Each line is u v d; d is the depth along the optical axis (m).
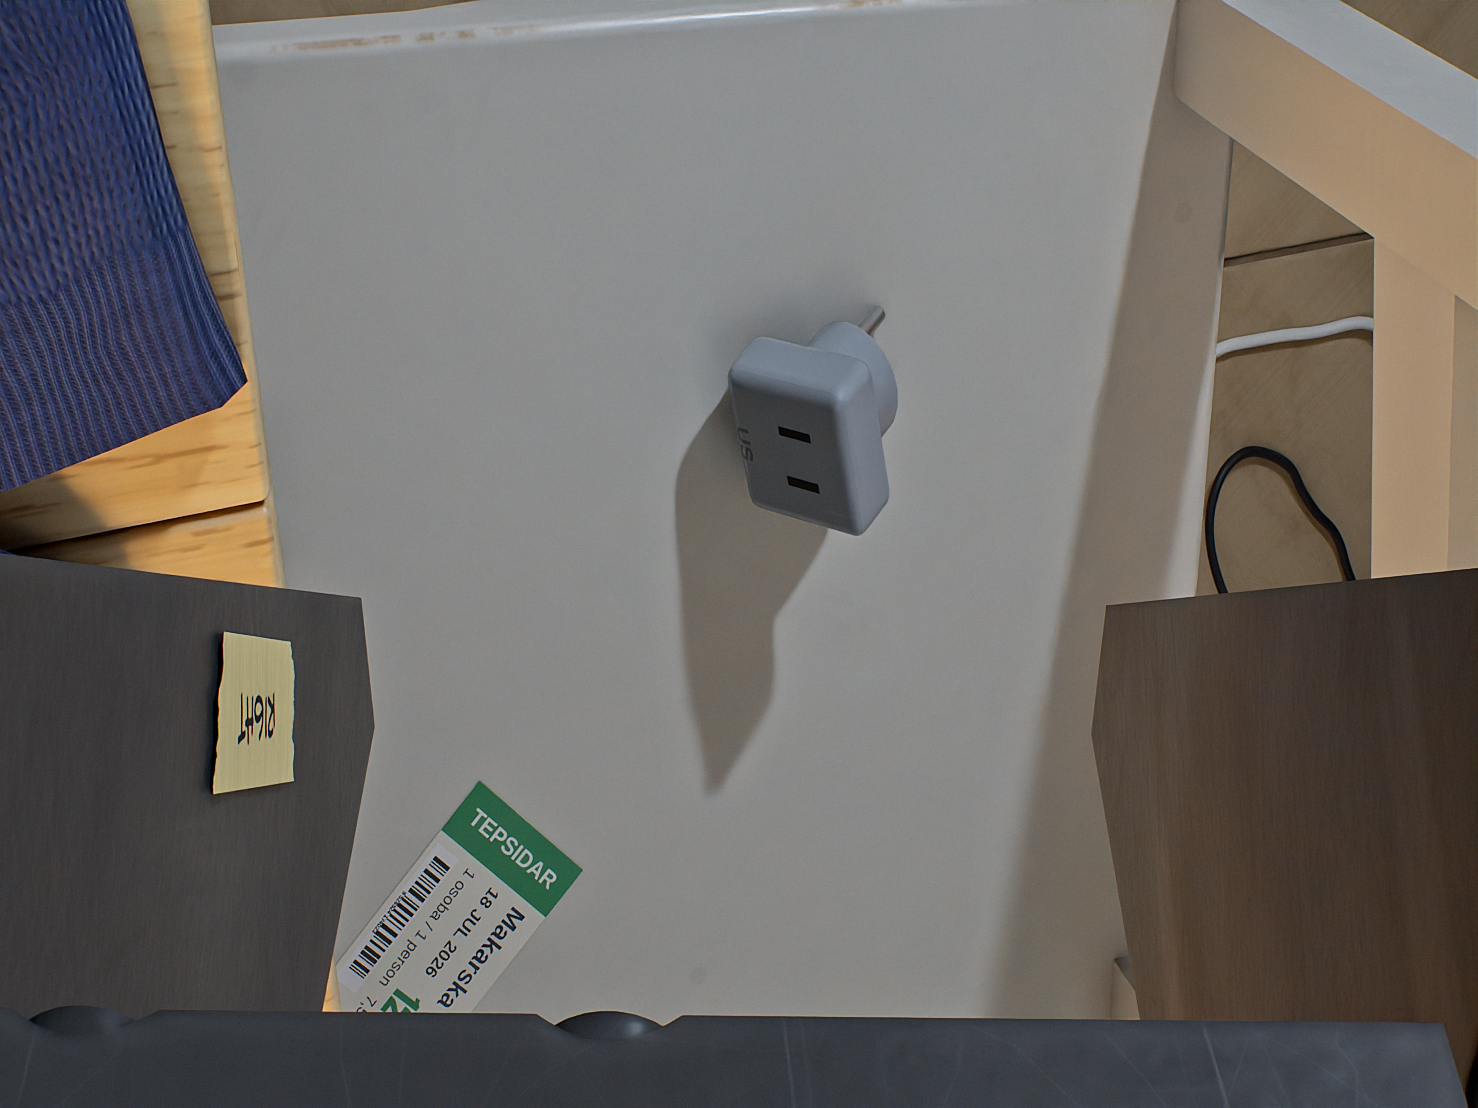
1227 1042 0.060
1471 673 0.084
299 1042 0.060
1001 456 0.747
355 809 0.164
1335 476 1.391
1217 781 0.128
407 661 0.711
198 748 0.116
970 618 0.772
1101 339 0.739
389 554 0.692
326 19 0.630
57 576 0.092
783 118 0.670
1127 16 0.690
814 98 0.670
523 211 0.657
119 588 0.101
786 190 0.680
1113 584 0.785
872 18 0.664
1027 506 0.759
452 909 0.757
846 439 0.657
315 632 0.148
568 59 0.641
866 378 0.660
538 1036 0.060
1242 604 0.122
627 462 0.704
